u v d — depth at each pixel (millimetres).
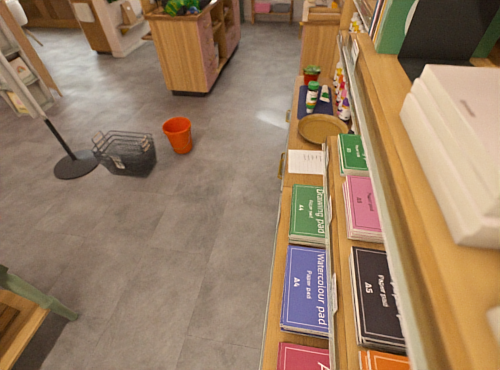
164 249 1744
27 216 1964
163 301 1506
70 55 4338
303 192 882
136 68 3900
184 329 1401
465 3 391
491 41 436
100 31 4027
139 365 1292
